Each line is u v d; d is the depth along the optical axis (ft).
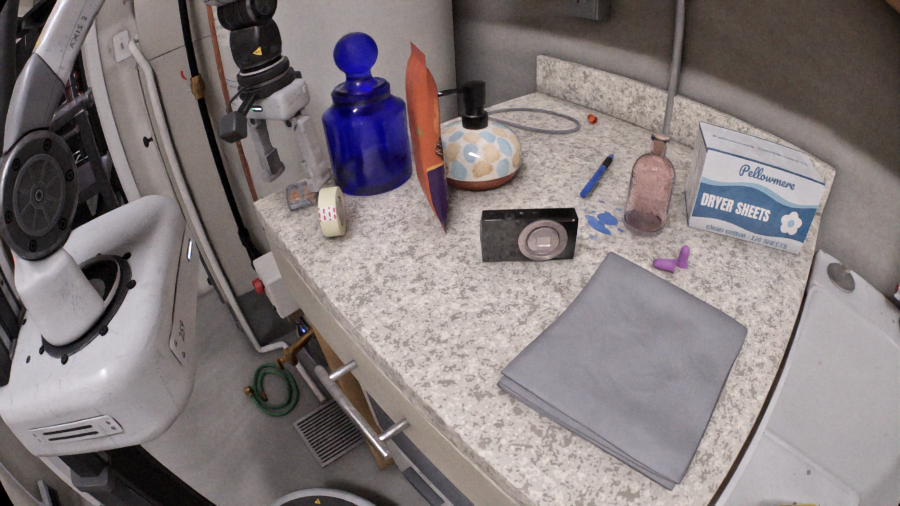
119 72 3.495
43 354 0.599
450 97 2.753
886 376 1.071
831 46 1.138
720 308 1.175
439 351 1.140
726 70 1.738
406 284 1.354
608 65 2.317
